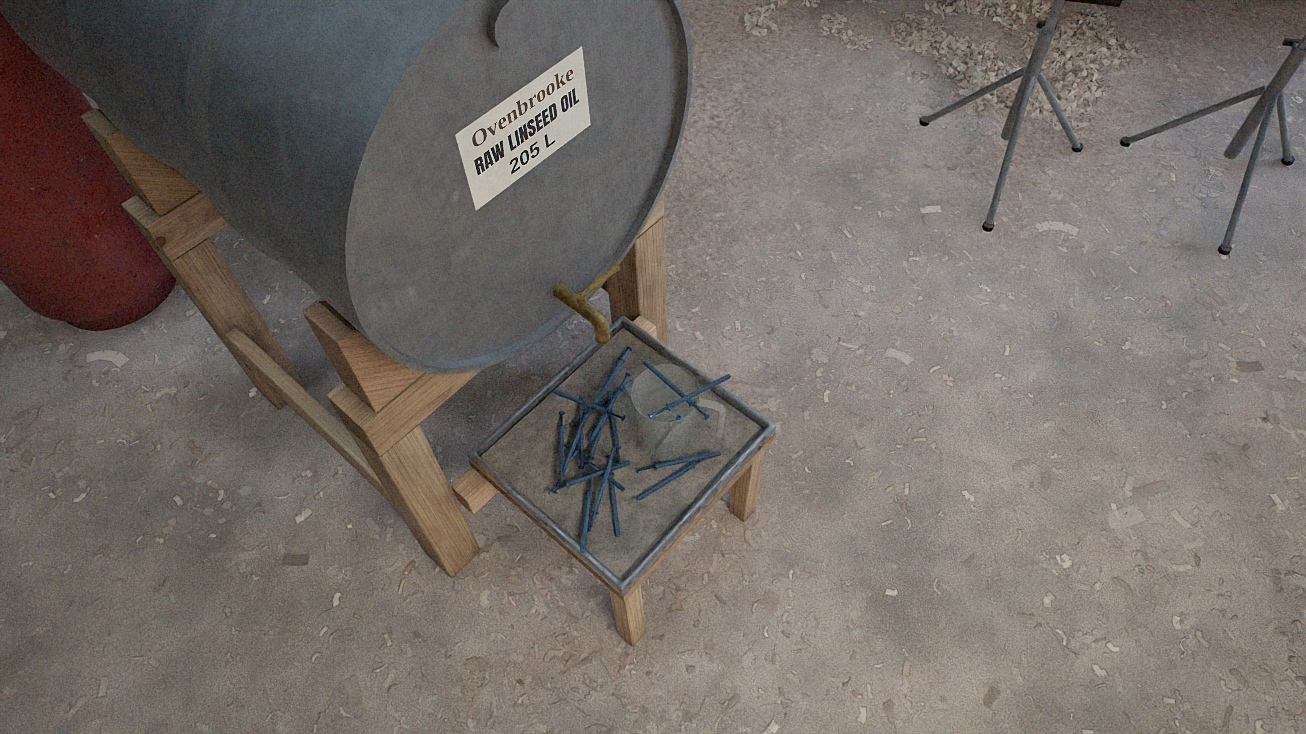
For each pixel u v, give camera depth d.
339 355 1.206
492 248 1.151
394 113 0.902
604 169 1.247
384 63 0.879
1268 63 2.593
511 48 0.960
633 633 1.654
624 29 1.109
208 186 1.099
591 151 1.199
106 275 2.023
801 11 2.800
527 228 1.185
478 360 1.262
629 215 1.369
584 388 1.643
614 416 1.592
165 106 1.094
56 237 1.892
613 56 1.122
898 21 2.746
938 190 2.353
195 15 1.013
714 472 1.539
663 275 1.765
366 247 0.977
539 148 1.110
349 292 0.980
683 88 1.276
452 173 1.016
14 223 1.827
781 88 2.600
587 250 1.332
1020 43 2.676
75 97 1.843
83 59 1.189
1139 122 2.472
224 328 1.782
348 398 1.324
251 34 0.968
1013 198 2.328
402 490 1.470
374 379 1.260
